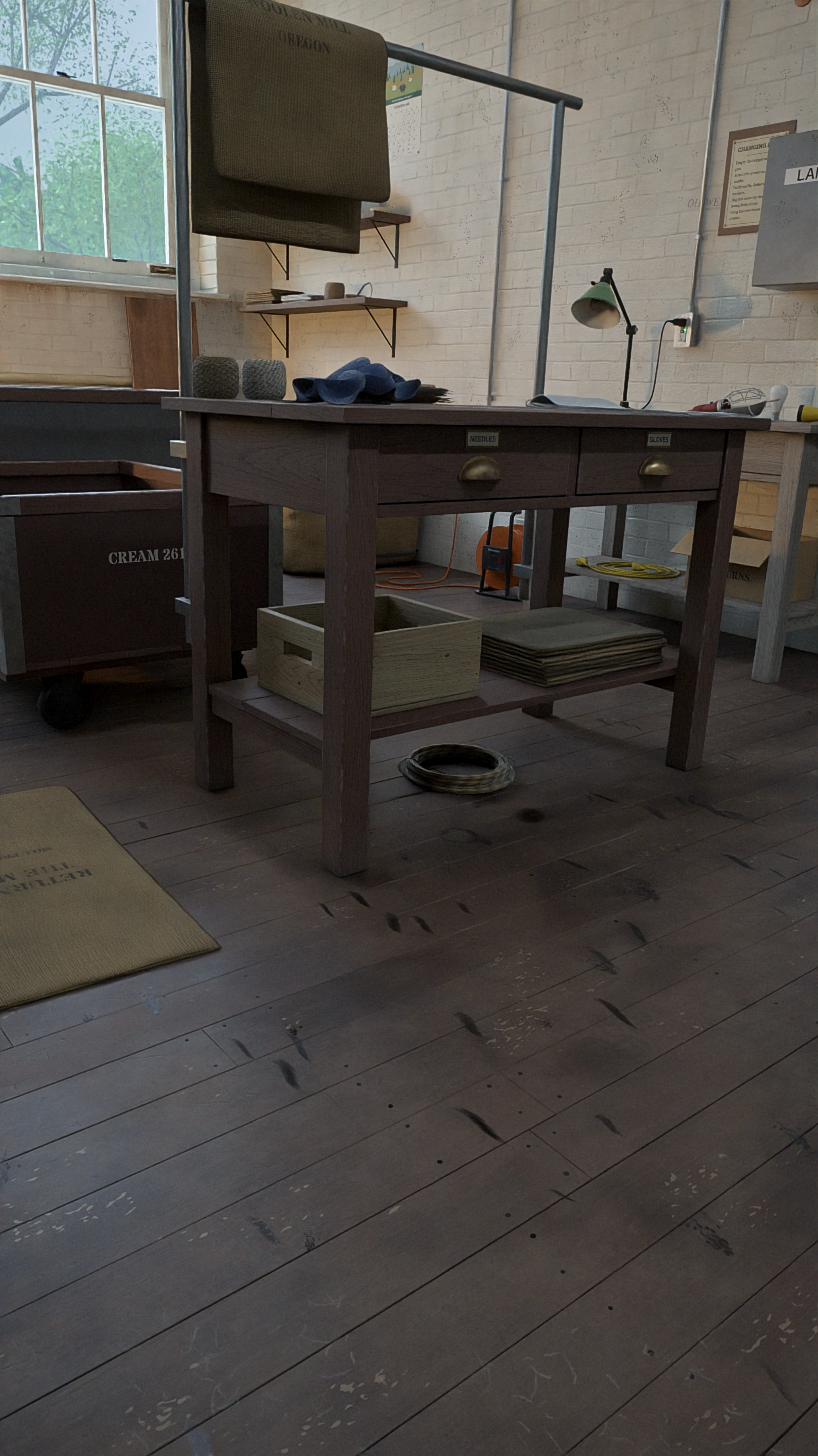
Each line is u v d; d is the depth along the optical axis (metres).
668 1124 1.227
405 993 1.478
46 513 2.283
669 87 3.677
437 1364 0.910
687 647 2.337
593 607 4.250
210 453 1.953
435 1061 1.330
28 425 3.255
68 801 2.095
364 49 2.018
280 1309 0.960
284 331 5.870
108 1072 1.284
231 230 2.004
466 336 4.714
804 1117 1.247
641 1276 1.011
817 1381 0.905
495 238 4.470
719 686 3.139
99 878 1.775
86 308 5.291
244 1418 0.855
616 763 2.442
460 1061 1.331
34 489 3.219
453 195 4.626
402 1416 0.862
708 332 3.725
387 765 2.374
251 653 3.321
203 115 1.924
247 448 1.843
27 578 2.299
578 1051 1.360
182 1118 1.208
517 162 4.298
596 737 2.624
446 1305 0.971
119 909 1.673
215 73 1.852
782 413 3.551
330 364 5.575
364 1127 1.205
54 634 2.373
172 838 1.954
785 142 3.175
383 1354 0.918
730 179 3.546
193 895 1.739
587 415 1.837
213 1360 0.906
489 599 4.337
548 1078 1.304
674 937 1.659
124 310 5.413
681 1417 0.869
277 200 2.055
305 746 1.856
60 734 2.500
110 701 2.771
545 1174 1.141
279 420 1.745
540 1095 1.271
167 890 1.753
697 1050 1.371
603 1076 1.311
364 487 1.623
